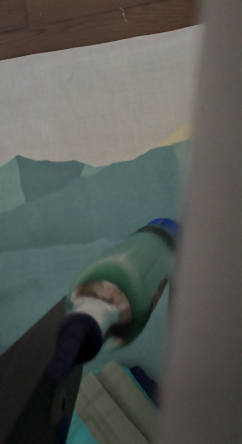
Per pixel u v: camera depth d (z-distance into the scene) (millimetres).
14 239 177
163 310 163
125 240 114
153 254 106
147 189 172
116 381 154
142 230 131
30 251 175
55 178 178
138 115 177
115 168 175
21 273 174
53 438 82
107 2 1166
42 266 173
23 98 186
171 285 111
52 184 178
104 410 151
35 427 71
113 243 170
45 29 1180
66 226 174
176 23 1126
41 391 73
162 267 107
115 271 84
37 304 171
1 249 177
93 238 172
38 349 81
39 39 1178
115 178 175
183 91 175
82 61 185
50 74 186
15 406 66
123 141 176
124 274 84
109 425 149
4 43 1192
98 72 182
